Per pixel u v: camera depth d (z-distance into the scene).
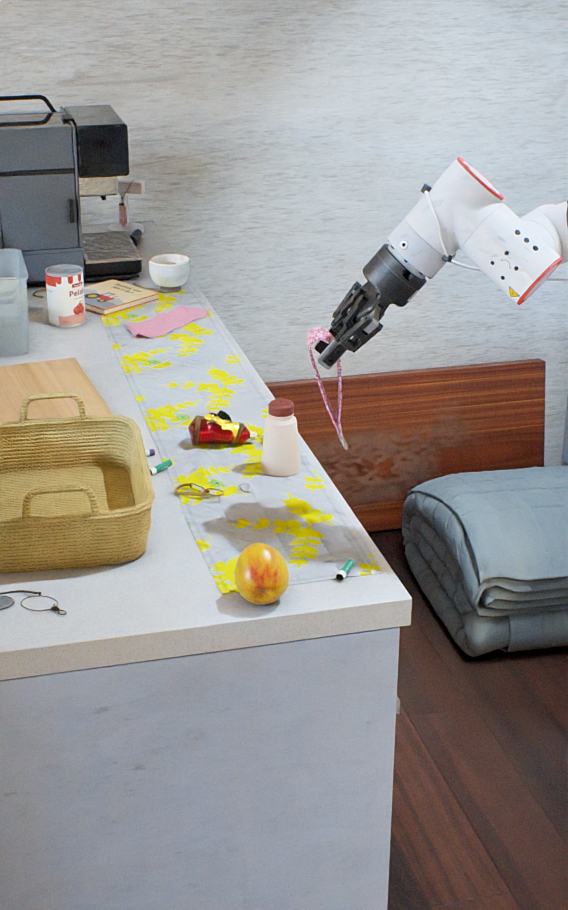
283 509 1.932
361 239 3.630
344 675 1.727
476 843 2.650
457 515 3.253
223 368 2.464
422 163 3.586
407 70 3.474
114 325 2.690
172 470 2.056
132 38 3.275
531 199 3.705
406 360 3.810
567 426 4.006
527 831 2.683
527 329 3.866
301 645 1.692
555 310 3.863
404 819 2.716
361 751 1.783
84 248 3.036
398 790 2.800
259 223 3.542
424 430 3.810
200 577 1.754
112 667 1.637
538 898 2.510
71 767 1.681
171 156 3.414
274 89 3.410
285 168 3.500
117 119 2.879
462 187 1.686
